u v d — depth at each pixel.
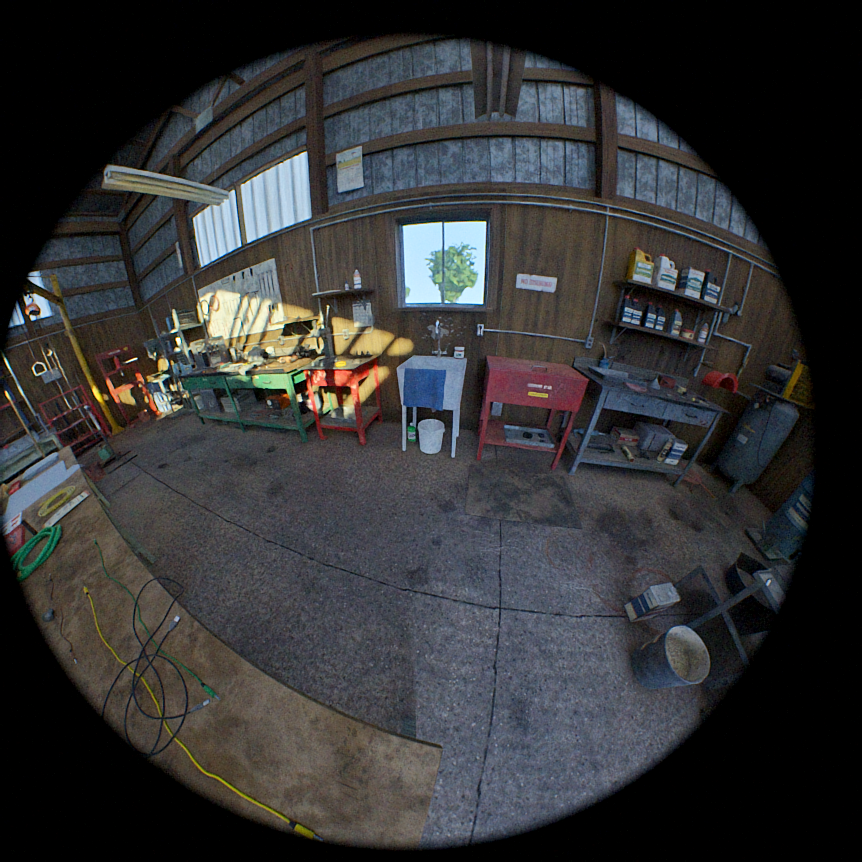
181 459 2.257
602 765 0.316
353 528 1.508
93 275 2.069
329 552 1.341
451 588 1.128
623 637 0.729
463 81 0.804
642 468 1.589
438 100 0.985
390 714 0.625
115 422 3.025
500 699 0.642
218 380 2.417
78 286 1.886
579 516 1.456
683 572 0.895
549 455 2.136
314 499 1.747
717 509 1.202
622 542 1.203
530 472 1.919
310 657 0.815
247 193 1.777
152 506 1.567
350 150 1.376
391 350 2.348
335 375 2.060
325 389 2.859
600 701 0.529
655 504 1.419
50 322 1.606
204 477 1.968
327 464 2.145
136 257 2.579
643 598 0.753
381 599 1.089
